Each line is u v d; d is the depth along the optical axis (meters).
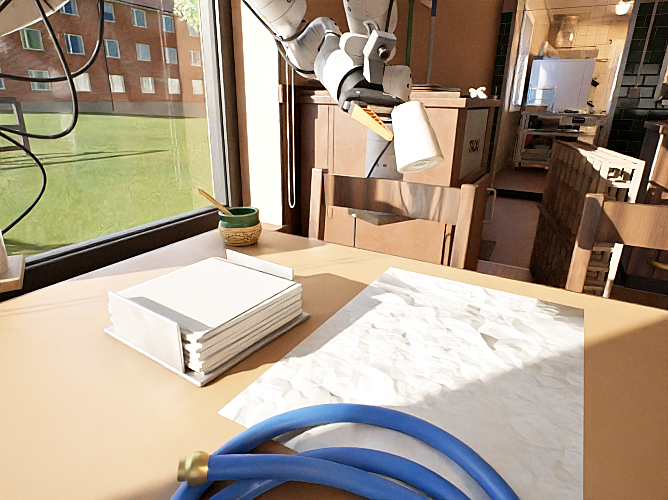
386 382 0.434
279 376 0.440
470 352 0.489
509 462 0.341
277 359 0.469
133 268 0.707
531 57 7.444
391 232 1.365
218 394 0.412
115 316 0.484
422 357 0.478
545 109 6.208
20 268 0.654
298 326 0.538
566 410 0.400
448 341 0.511
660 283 2.377
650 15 3.765
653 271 2.344
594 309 0.598
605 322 0.563
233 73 1.350
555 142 2.424
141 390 0.416
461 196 0.838
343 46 0.599
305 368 0.454
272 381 0.432
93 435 0.360
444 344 0.504
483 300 0.618
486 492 0.308
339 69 0.638
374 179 0.938
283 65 1.313
